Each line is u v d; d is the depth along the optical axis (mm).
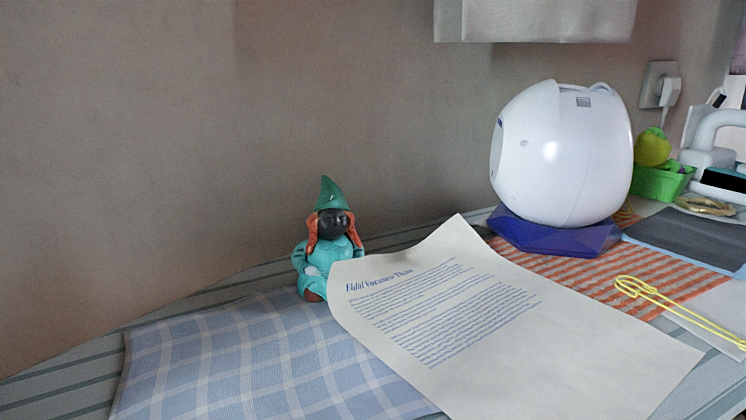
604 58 751
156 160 459
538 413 312
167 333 389
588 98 476
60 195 427
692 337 396
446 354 369
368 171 590
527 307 429
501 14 483
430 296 449
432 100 605
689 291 460
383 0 525
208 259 519
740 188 735
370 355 367
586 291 458
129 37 414
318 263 428
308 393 328
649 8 768
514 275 486
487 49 623
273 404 318
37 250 431
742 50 870
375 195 607
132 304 492
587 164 466
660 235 578
